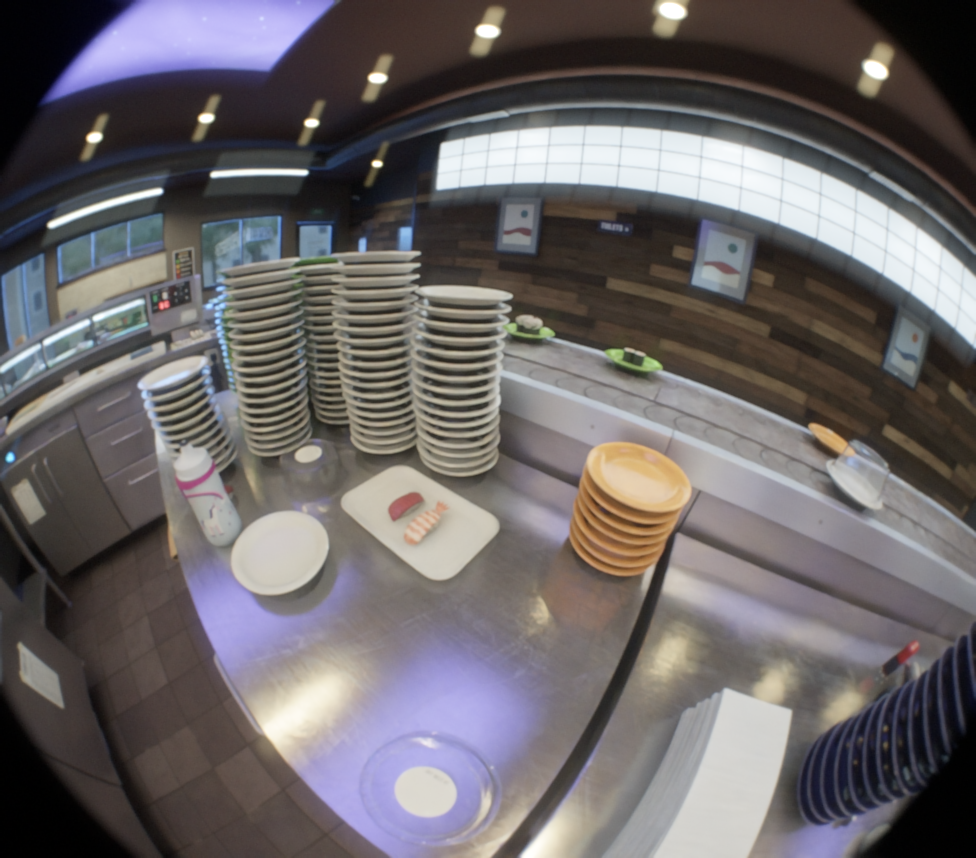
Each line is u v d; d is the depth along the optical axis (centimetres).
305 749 17.2
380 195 497.2
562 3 61.3
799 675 22.5
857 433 156.8
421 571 38.5
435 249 339.9
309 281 50.5
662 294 230.0
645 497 37.0
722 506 45.3
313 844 26.4
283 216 447.0
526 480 60.2
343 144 267.5
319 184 470.4
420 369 48.2
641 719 23.4
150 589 83.4
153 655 58.9
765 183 136.1
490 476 60.3
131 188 153.4
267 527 39.2
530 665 30.1
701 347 227.3
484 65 139.6
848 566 31.1
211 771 33.5
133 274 249.8
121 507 88.3
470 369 47.4
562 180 228.3
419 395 49.2
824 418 176.2
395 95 183.3
